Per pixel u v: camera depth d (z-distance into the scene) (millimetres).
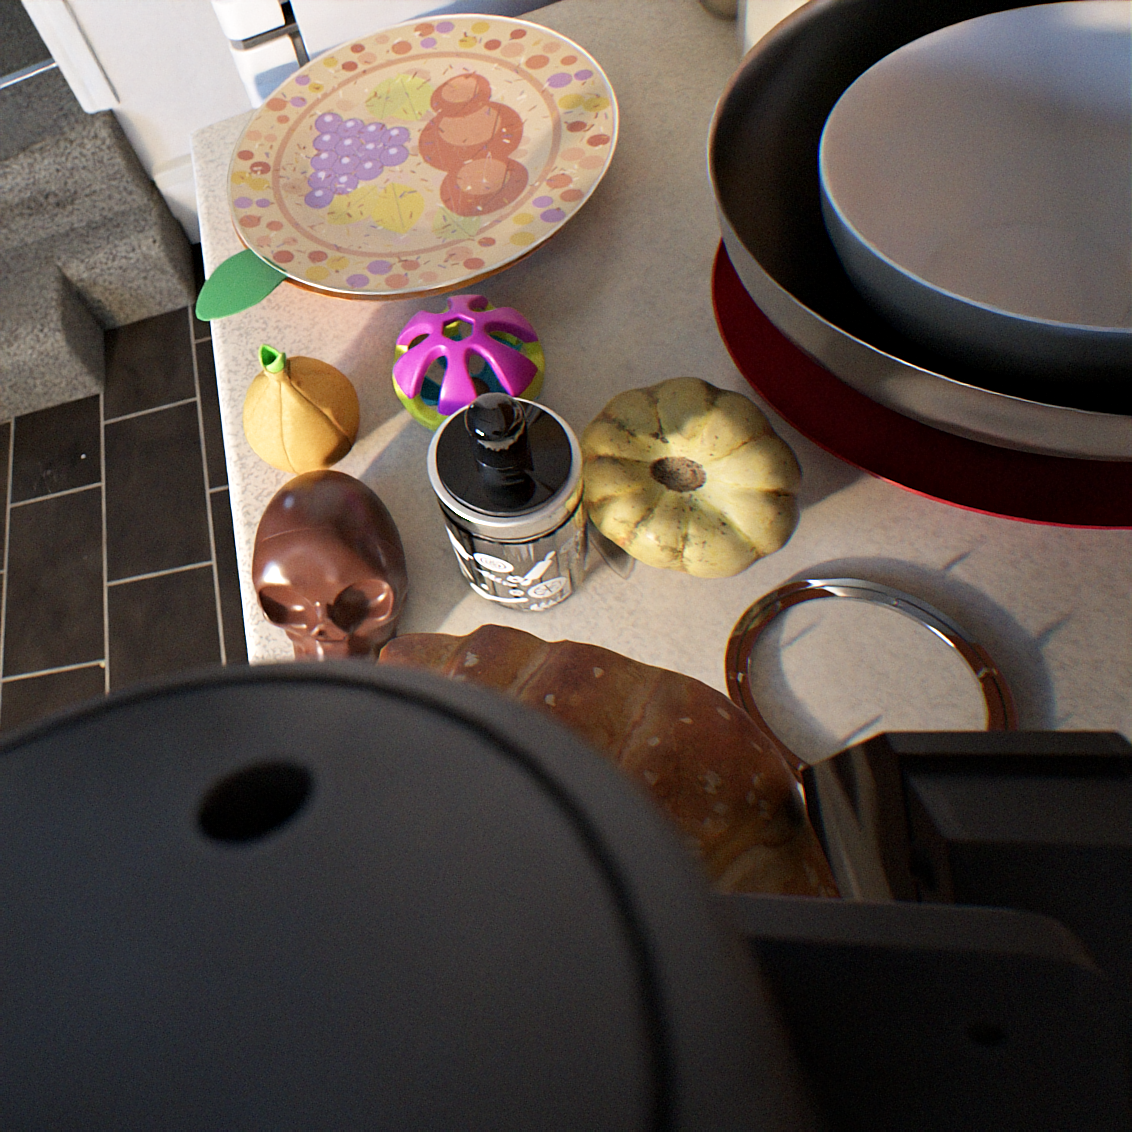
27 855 55
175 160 1853
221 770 55
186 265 1944
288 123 712
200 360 1855
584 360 564
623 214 609
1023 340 392
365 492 507
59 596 1682
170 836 51
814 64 515
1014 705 397
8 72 1948
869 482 469
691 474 433
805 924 105
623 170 628
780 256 516
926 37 469
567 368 565
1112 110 466
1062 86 473
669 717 209
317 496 497
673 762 200
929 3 499
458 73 679
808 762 417
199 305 642
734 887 190
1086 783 118
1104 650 399
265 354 536
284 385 542
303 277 616
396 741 51
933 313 414
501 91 654
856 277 452
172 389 1842
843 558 455
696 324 549
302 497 500
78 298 1908
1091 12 447
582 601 490
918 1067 103
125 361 1931
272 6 812
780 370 499
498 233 581
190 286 1926
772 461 413
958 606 427
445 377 512
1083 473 425
